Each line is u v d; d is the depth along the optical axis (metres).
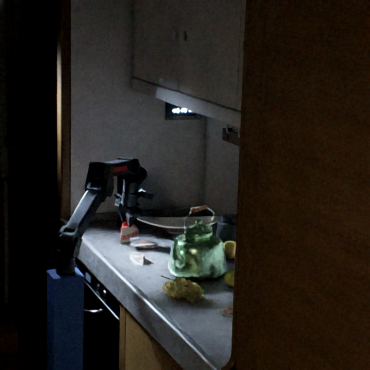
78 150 3.842
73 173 3.854
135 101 3.889
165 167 3.996
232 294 3.048
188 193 4.059
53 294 3.057
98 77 3.812
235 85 2.922
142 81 3.733
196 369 2.523
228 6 2.943
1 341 4.832
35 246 4.398
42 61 4.084
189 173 4.042
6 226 5.018
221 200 3.906
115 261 3.368
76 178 3.863
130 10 3.805
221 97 3.026
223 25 2.985
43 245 4.241
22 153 4.572
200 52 3.171
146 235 3.723
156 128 3.946
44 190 4.157
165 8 3.461
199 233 3.176
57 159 3.872
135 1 3.773
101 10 3.762
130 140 3.915
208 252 3.148
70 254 3.066
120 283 3.127
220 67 3.022
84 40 3.761
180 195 4.048
